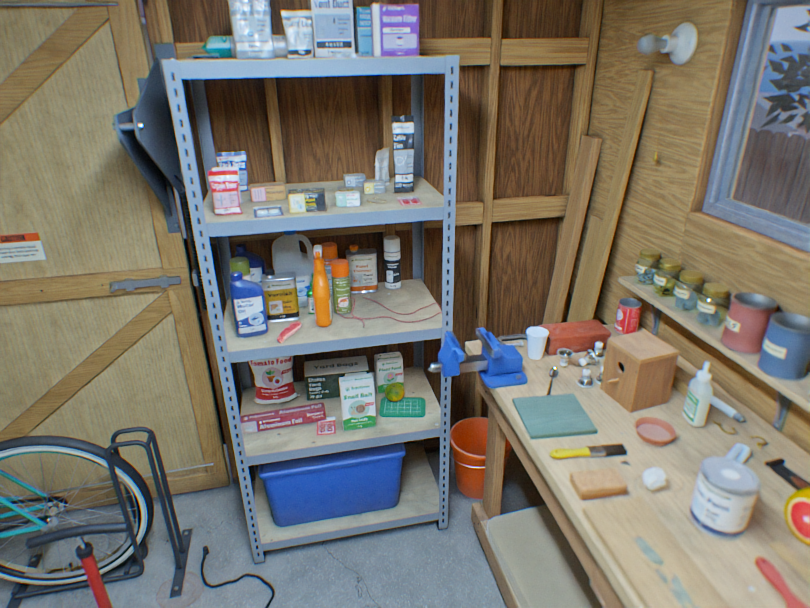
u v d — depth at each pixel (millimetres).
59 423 2234
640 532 1126
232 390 1814
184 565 2142
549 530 1953
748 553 1098
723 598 990
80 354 2135
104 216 1948
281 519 2160
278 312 1930
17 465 2270
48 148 1824
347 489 2159
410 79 2066
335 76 2007
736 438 1416
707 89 1567
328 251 2061
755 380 1504
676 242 1760
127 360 2185
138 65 1760
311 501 2148
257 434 2045
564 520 1353
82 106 1796
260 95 1979
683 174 1697
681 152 1696
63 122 1803
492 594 2018
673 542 1102
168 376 2251
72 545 2240
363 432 2048
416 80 1965
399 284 2193
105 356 2141
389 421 2106
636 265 1809
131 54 1744
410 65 1521
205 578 2093
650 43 1590
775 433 1432
